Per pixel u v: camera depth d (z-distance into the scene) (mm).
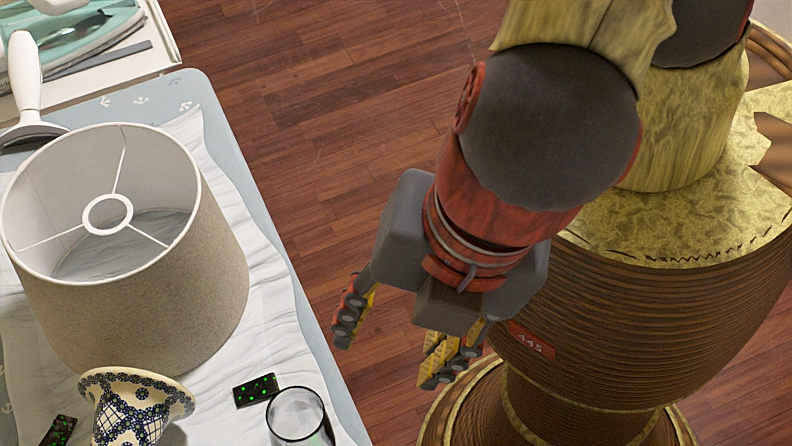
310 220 2303
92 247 1217
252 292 1171
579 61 420
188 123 1328
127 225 1030
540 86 413
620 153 426
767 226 906
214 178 1272
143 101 1359
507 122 417
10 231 1049
